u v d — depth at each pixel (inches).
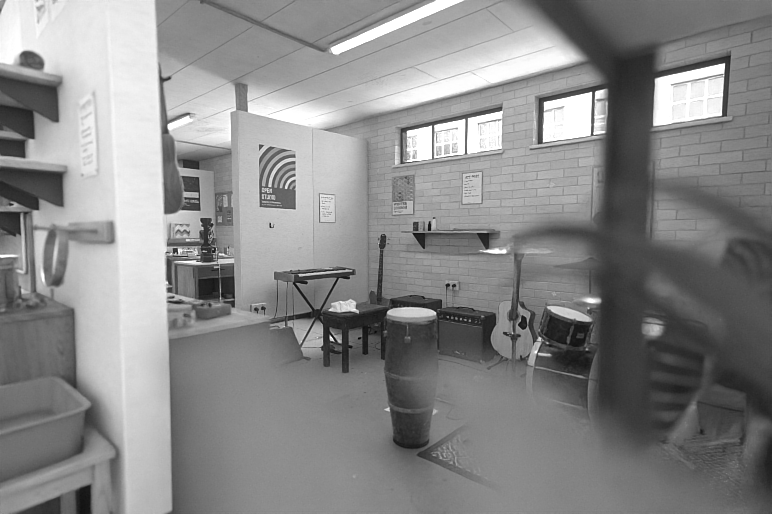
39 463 43.10
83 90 51.44
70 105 55.61
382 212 194.47
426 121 177.98
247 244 153.96
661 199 122.22
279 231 164.01
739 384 24.00
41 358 56.71
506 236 154.22
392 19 103.45
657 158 122.45
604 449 3.65
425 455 87.57
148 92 47.38
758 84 107.92
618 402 15.66
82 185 53.87
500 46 121.18
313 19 105.61
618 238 9.56
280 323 214.45
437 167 173.04
